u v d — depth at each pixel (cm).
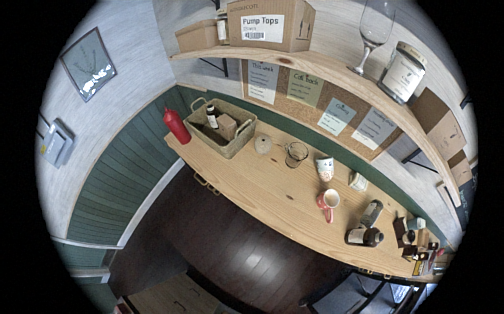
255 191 45.8
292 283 77.2
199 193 132.8
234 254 97.6
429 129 7.2
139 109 67.2
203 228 111.0
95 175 41.8
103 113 38.6
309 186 46.5
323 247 32.8
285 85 41.7
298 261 91.8
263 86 47.8
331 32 18.2
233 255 96.9
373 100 12.8
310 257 92.9
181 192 132.0
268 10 12.1
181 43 27.3
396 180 33.3
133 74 47.7
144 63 50.4
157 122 91.5
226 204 127.3
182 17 29.4
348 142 42.0
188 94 91.6
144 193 104.8
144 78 58.3
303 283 75.7
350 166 49.0
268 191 45.7
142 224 101.2
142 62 48.3
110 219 58.2
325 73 15.4
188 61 58.5
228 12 14.9
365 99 13.8
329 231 36.0
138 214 99.4
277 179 48.4
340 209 40.3
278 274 84.8
